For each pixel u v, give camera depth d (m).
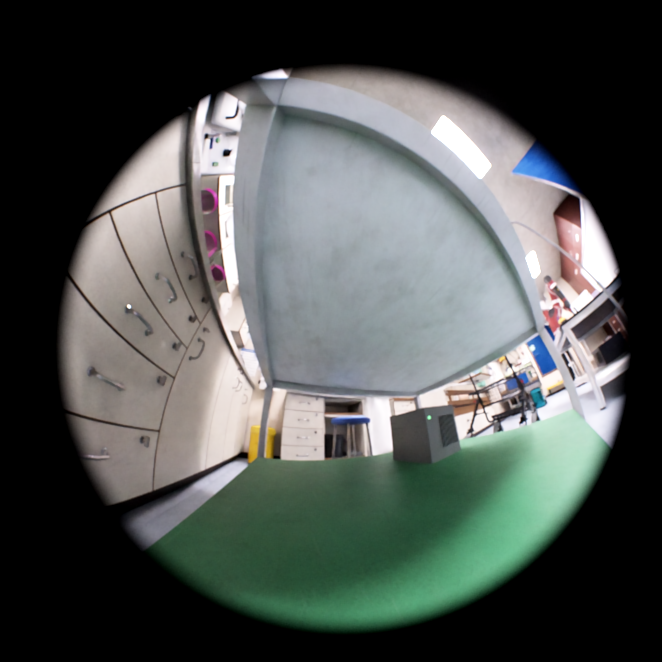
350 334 0.475
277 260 0.253
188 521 0.059
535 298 0.234
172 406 0.322
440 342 0.525
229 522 0.095
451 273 0.272
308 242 0.229
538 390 1.412
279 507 0.177
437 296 0.335
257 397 1.653
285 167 0.114
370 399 1.785
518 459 0.165
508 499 0.078
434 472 0.316
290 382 0.872
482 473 0.198
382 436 1.553
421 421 0.520
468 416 1.614
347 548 0.087
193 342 0.449
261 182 0.112
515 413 0.820
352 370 0.724
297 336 0.476
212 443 0.611
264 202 0.150
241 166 0.082
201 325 0.489
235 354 0.933
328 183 0.144
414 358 0.636
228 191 0.526
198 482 0.406
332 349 0.551
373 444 1.518
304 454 1.159
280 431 1.558
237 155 0.068
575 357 1.049
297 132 0.071
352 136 0.081
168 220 0.154
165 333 0.282
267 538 0.089
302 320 0.412
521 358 2.894
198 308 0.442
